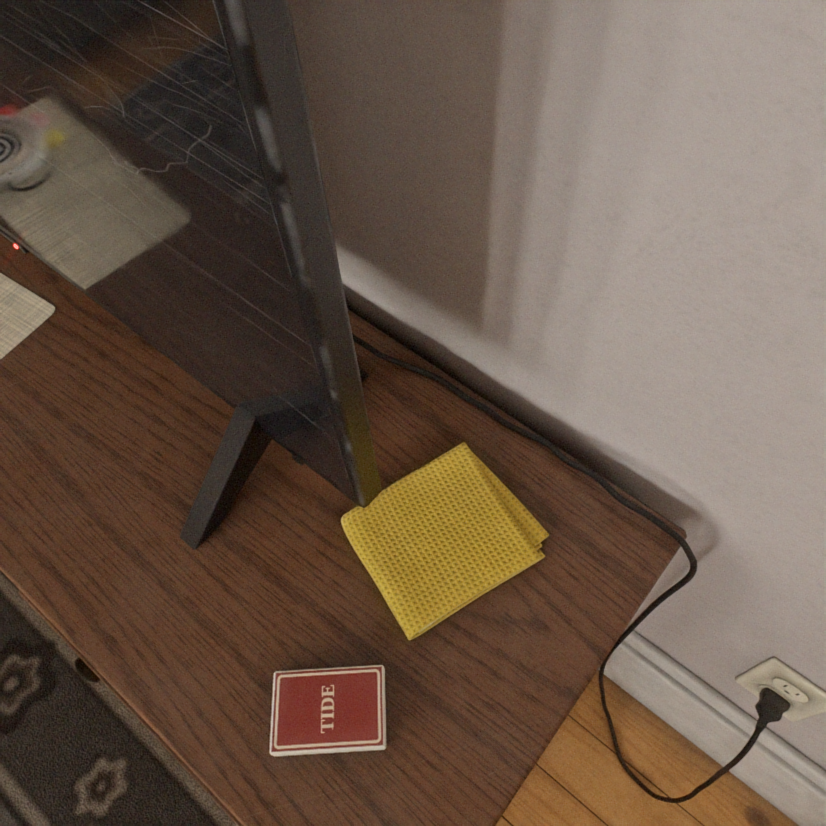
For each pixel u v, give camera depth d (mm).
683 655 888
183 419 692
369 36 490
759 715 770
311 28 524
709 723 942
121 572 618
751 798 1010
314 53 541
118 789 1035
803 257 392
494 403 746
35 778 1047
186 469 665
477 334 671
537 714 551
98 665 581
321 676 556
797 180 364
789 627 675
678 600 789
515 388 695
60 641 1142
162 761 1051
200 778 540
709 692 892
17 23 339
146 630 593
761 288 424
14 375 725
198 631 591
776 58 330
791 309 420
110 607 604
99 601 607
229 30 233
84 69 326
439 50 458
